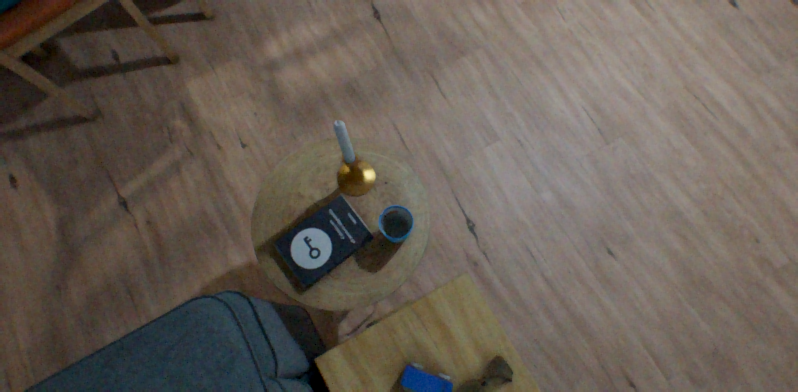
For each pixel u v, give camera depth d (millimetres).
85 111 1727
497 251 1596
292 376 1060
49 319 1568
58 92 1593
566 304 1539
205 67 1840
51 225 1664
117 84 1828
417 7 1897
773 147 1681
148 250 1628
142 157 1733
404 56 1830
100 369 770
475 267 1582
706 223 1606
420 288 1566
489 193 1657
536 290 1554
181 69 1840
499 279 1568
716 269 1560
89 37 1896
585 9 1874
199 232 1642
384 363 1083
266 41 1868
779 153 1674
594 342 1502
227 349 778
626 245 1591
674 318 1517
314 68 1825
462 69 1807
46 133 1773
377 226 1100
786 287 1538
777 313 1515
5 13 1364
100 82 1832
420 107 1763
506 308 1540
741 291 1537
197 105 1791
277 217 1113
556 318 1526
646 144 1697
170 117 1779
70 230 1657
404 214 1054
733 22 1839
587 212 1628
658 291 1543
